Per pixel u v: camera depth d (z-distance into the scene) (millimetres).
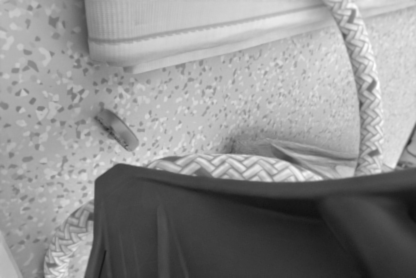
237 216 76
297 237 65
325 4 155
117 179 108
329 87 238
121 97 144
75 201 155
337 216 53
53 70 122
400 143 385
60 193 148
